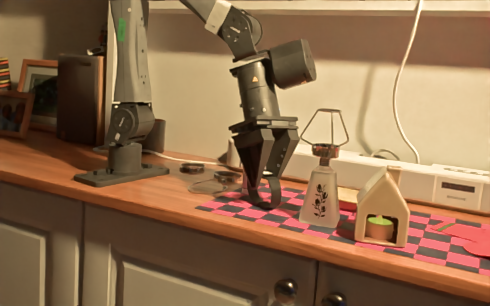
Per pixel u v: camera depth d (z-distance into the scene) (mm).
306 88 1088
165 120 1246
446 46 947
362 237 679
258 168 791
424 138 981
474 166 943
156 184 930
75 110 1282
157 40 1267
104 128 1284
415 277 610
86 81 1255
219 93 1194
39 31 1605
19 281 998
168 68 1258
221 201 842
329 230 726
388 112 1010
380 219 700
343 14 1016
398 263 620
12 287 1010
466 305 600
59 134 1318
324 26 1057
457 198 867
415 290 627
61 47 1565
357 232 679
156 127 1207
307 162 996
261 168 794
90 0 1490
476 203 853
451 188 870
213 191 907
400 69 904
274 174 836
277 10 1021
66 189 885
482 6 833
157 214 792
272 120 799
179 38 1234
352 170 953
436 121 968
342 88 1050
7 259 1010
